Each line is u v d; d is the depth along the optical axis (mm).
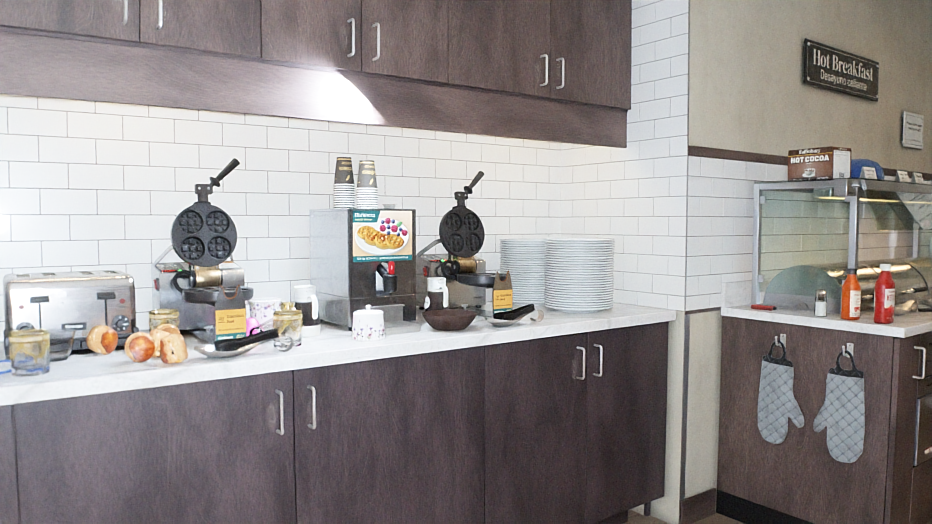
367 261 2155
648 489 2655
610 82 2711
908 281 2878
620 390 2529
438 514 2079
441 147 2768
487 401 2168
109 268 2083
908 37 3676
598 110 2714
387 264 2203
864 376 2301
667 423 2701
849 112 3309
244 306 1891
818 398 2437
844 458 2324
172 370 1582
